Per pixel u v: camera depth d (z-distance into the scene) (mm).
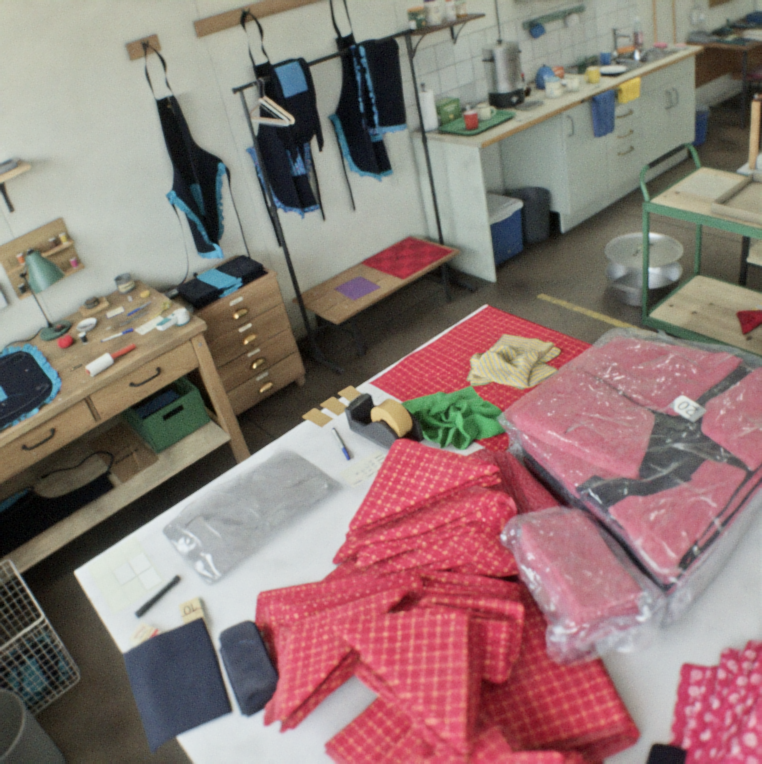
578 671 1190
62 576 2947
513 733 1124
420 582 1388
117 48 2941
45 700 2420
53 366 2837
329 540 1644
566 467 1547
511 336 2188
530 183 4717
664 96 4865
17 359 2961
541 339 2147
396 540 1472
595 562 1282
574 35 4827
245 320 3405
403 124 3756
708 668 1194
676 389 1618
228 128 3446
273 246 3877
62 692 2434
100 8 2822
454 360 2144
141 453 3204
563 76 4688
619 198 5026
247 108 3159
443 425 1884
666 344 1797
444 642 1152
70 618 2740
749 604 1283
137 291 3280
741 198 2964
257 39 3361
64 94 2868
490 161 4740
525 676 1208
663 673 1211
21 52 2682
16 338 3115
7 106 2729
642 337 3589
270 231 3829
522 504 1540
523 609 1236
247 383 3543
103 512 2915
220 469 3360
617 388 1675
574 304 3965
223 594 1564
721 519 1376
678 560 1258
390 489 1538
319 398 3684
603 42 5062
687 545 1272
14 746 1906
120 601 1594
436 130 4106
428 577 1419
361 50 3371
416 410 1939
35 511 2988
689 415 1537
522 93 4239
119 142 3114
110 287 3343
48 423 2605
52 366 2839
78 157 3015
